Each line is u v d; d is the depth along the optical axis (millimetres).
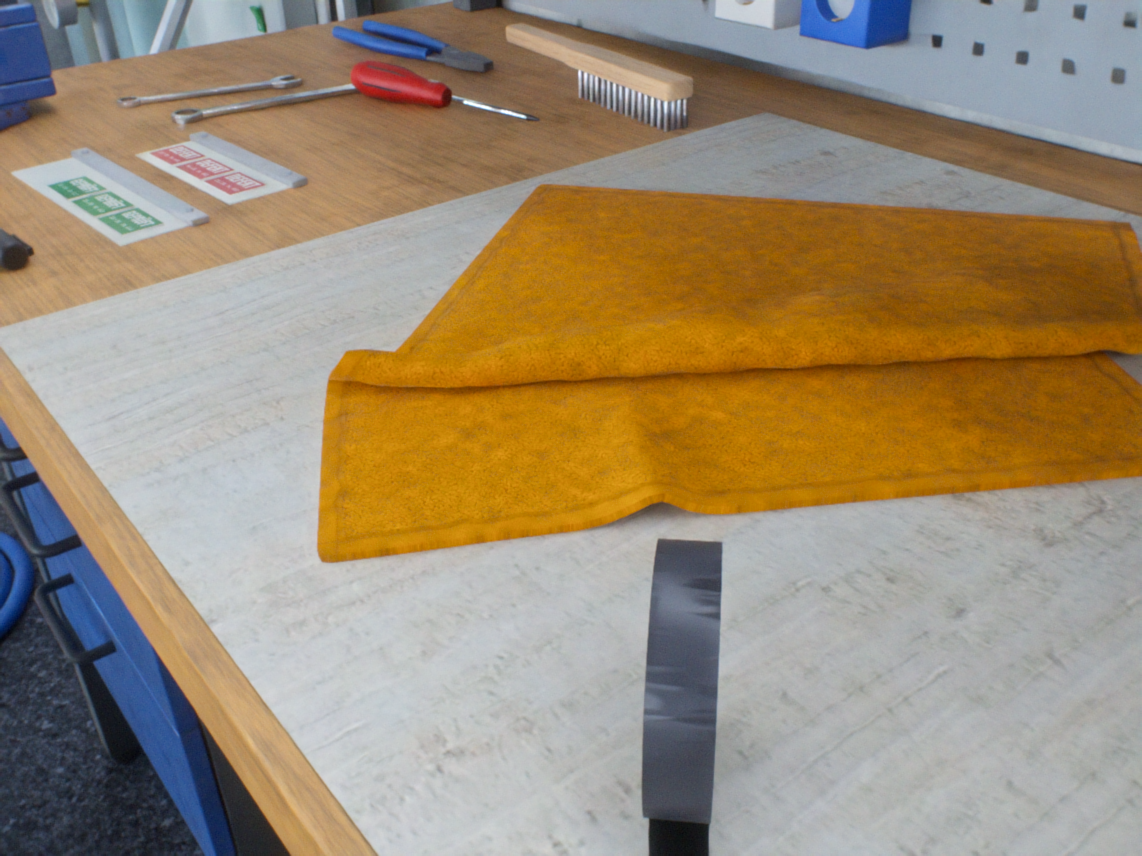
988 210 747
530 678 386
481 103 982
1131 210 743
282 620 416
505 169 857
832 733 361
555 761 355
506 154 888
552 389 550
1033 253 673
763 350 548
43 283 698
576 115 975
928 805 335
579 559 442
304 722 372
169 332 629
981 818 331
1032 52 824
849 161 841
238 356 601
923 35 892
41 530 1216
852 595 418
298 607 422
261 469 505
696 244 702
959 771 346
